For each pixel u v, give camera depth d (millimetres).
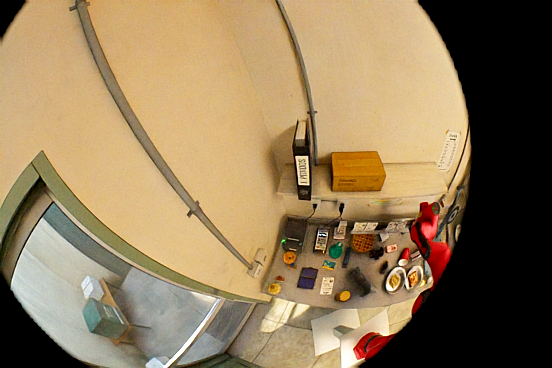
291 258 814
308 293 576
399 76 254
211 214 424
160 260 278
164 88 302
